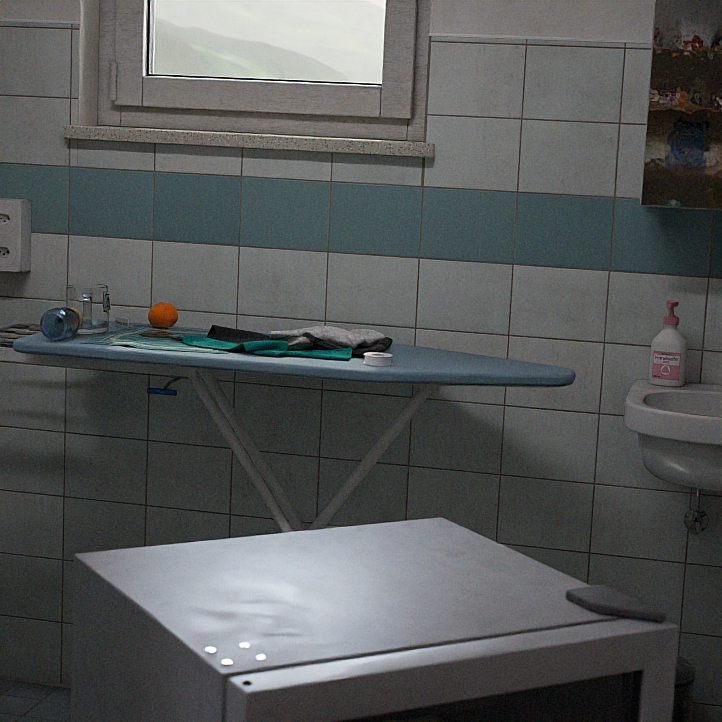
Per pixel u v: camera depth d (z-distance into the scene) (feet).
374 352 9.887
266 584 5.368
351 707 4.539
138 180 11.210
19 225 11.278
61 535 11.747
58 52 11.216
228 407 10.526
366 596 5.286
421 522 6.292
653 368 10.279
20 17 11.267
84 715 5.582
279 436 11.231
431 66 10.605
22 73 11.302
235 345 10.111
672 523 10.656
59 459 11.663
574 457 10.751
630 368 10.575
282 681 4.458
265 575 5.471
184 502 11.475
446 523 6.295
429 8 10.899
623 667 5.036
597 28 10.333
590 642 4.951
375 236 10.861
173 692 4.830
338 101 11.075
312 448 11.185
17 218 11.274
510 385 9.693
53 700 11.635
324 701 4.490
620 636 5.009
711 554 10.623
